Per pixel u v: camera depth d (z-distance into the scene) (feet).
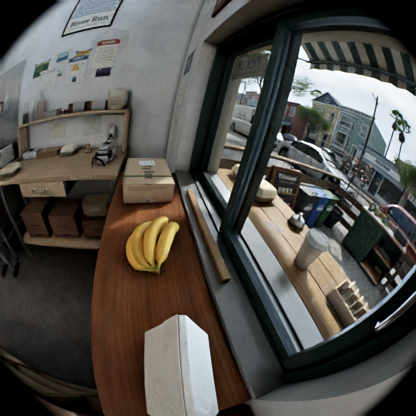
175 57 3.123
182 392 0.277
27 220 2.720
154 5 1.701
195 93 2.276
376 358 0.176
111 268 1.220
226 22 1.005
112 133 3.813
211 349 0.883
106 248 1.367
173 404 0.254
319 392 0.257
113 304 0.974
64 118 3.009
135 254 1.225
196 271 1.441
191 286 1.303
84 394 0.689
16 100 1.524
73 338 2.155
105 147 3.074
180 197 2.379
